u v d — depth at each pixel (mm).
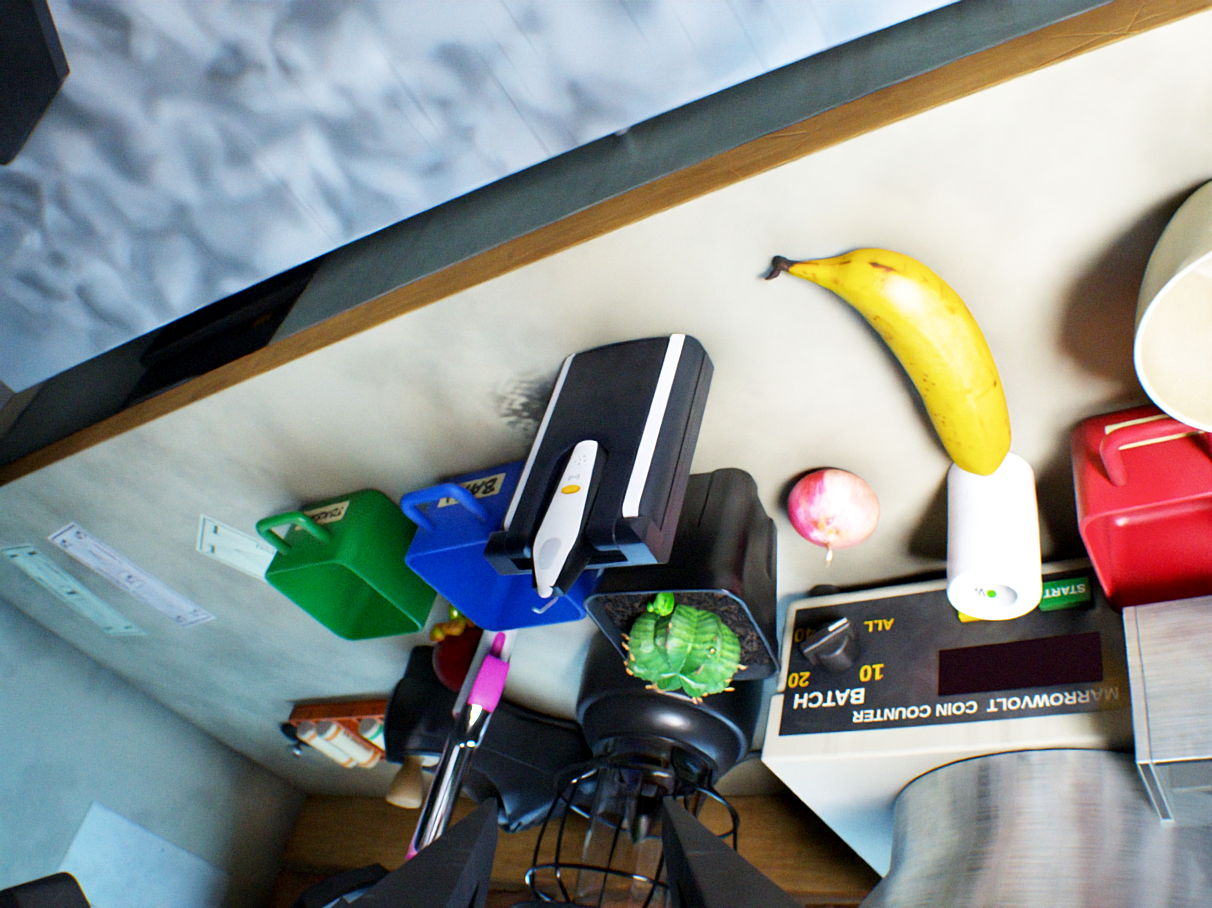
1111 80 331
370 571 614
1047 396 450
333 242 488
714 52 366
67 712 1032
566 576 397
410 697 771
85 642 1020
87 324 589
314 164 452
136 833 1063
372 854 1107
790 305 446
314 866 1169
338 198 465
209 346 1047
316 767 1144
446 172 439
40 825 977
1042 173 366
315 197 468
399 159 439
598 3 361
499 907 986
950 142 366
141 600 886
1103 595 485
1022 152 362
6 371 653
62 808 1001
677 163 455
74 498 764
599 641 698
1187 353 365
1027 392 452
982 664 498
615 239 441
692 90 381
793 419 503
